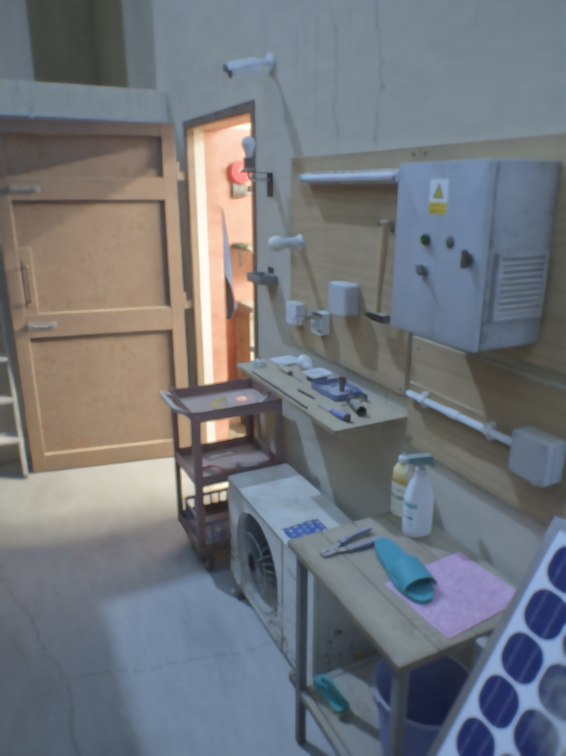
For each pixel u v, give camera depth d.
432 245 1.374
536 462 1.365
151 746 1.938
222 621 2.496
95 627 2.462
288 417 2.736
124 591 2.681
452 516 1.782
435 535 1.763
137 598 2.635
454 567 1.608
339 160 2.034
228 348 4.385
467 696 1.242
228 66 2.318
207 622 2.490
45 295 3.514
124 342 3.725
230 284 3.966
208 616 2.525
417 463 1.690
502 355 1.517
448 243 1.321
